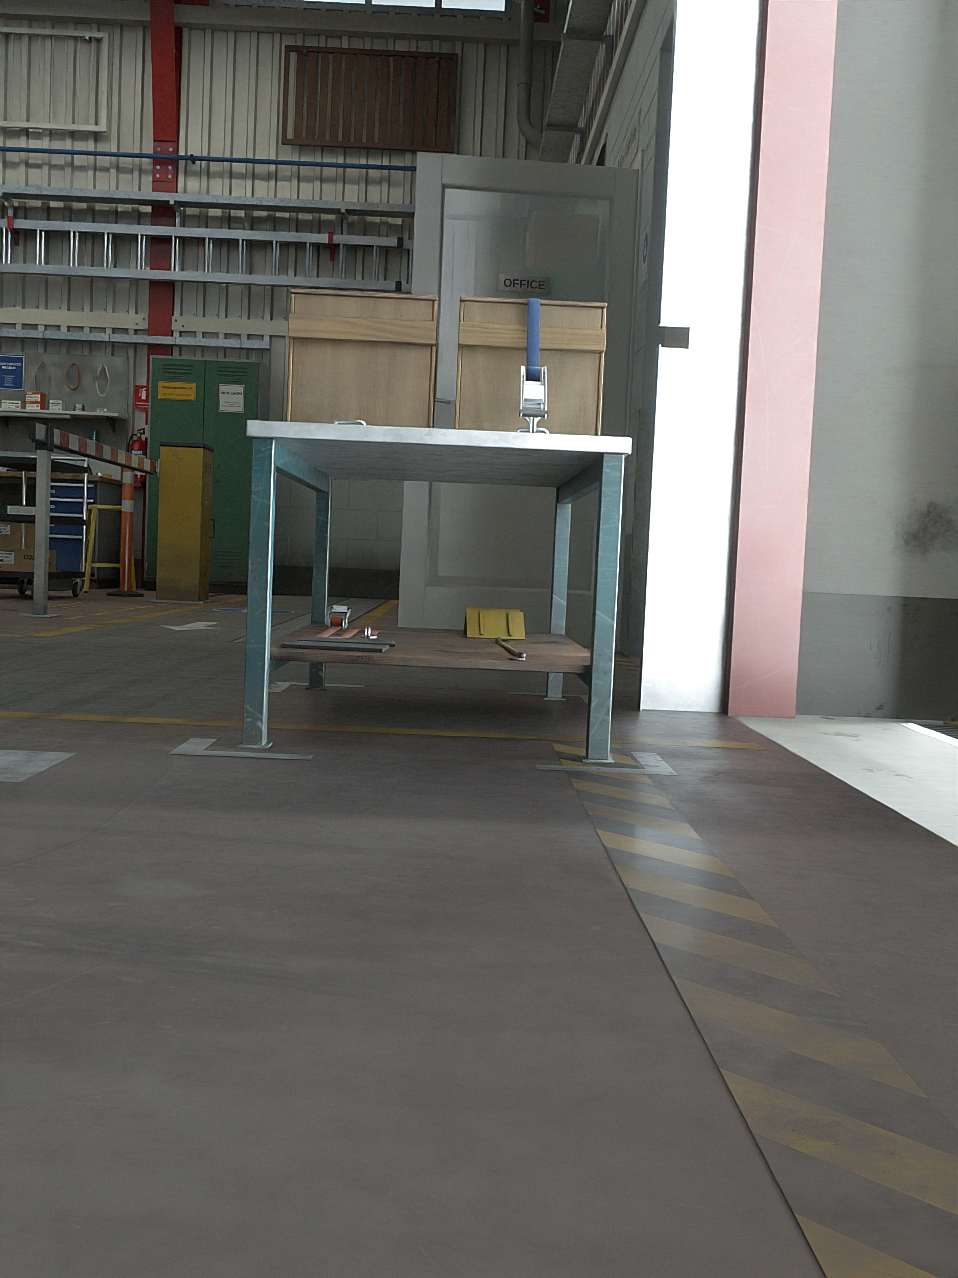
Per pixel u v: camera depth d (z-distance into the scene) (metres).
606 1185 0.724
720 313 3.115
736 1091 0.860
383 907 1.276
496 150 10.327
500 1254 0.647
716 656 3.166
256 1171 0.722
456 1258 0.641
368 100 10.232
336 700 3.065
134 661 3.855
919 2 3.112
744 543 3.086
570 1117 0.811
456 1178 0.724
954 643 3.197
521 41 10.113
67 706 2.728
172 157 10.201
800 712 3.203
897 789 2.131
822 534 3.189
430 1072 0.872
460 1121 0.798
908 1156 0.775
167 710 2.735
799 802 1.968
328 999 1.006
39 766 1.983
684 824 1.754
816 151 3.031
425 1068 0.878
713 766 2.293
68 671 3.469
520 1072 0.879
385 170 10.325
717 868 1.503
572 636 5.291
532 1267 0.636
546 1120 0.805
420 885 1.368
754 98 3.085
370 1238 0.656
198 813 1.689
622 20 6.265
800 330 3.057
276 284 10.236
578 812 1.811
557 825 1.714
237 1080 0.844
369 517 10.490
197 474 8.052
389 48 10.267
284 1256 0.636
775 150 3.030
